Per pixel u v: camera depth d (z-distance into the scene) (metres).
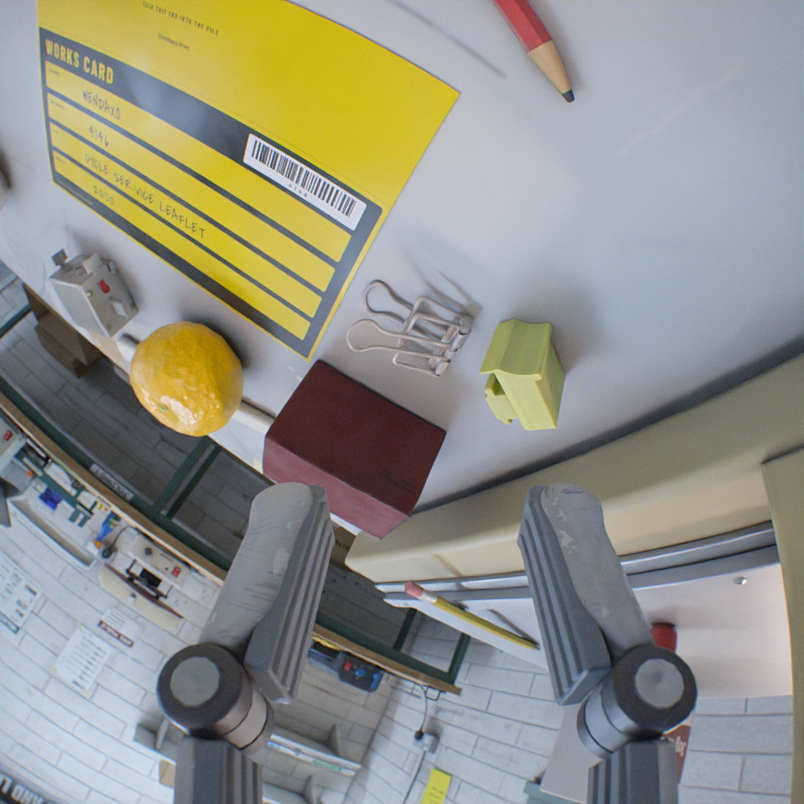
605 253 0.111
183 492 1.934
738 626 0.157
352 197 0.129
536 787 1.010
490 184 0.110
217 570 1.347
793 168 0.067
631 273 0.111
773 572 0.102
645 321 0.121
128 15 0.093
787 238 0.080
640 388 0.140
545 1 0.067
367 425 0.193
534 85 0.084
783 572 0.067
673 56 0.065
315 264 0.158
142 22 0.095
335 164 0.122
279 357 0.217
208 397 0.197
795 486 0.075
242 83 0.108
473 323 0.151
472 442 0.206
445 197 0.118
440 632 2.190
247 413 0.266
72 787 1.054
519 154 0.100
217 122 0.122
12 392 1.178
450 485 0.246
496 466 0.213
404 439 0.195
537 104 0.088
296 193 0.136
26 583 1.397
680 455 0.117
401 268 0.145
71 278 0.200
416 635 2.368
